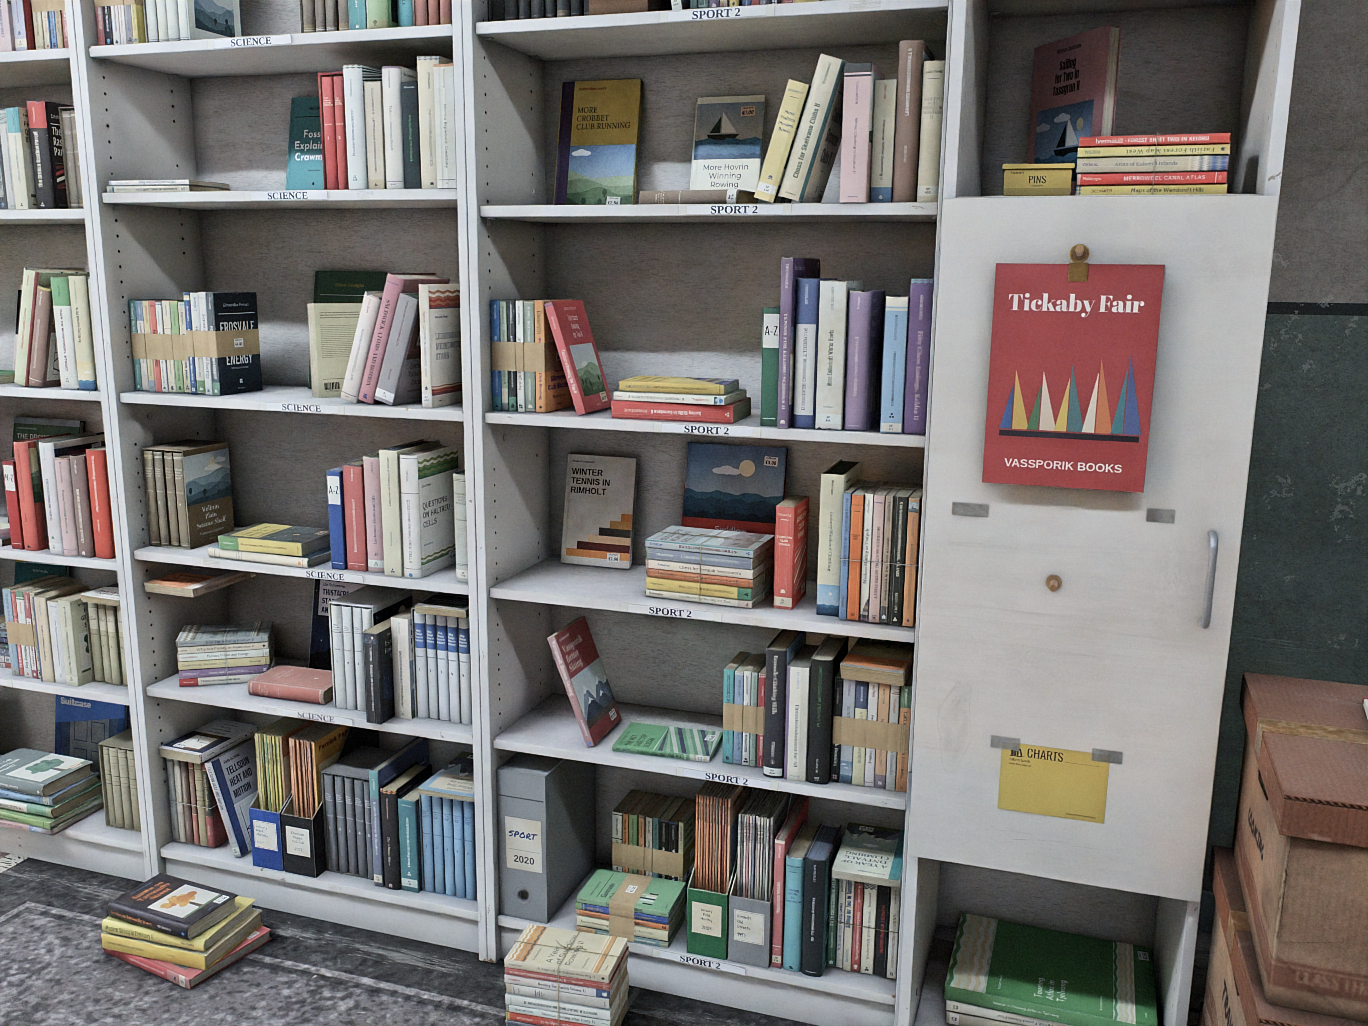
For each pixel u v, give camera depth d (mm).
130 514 2345
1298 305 2136
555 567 2261
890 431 1831
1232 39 1800
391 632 2237
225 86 2385
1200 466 1549
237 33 2249
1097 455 1565
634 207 1888
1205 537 1564
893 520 1873
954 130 1585
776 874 2051
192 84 2409
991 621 1678
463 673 2210
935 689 1723
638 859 2290
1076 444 1571
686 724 2250
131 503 2345
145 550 2360
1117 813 1673
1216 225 1489
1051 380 1565
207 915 2211
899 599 1895
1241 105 1798
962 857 1760
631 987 2189
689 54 2074
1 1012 2097
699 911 2108
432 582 2147
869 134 1753
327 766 2402
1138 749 1646
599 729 2166
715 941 2109
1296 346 2150
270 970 2230
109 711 2781
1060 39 1876
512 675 2231
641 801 2333
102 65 2193
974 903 2205
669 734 2171
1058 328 1550
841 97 1797
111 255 2250
